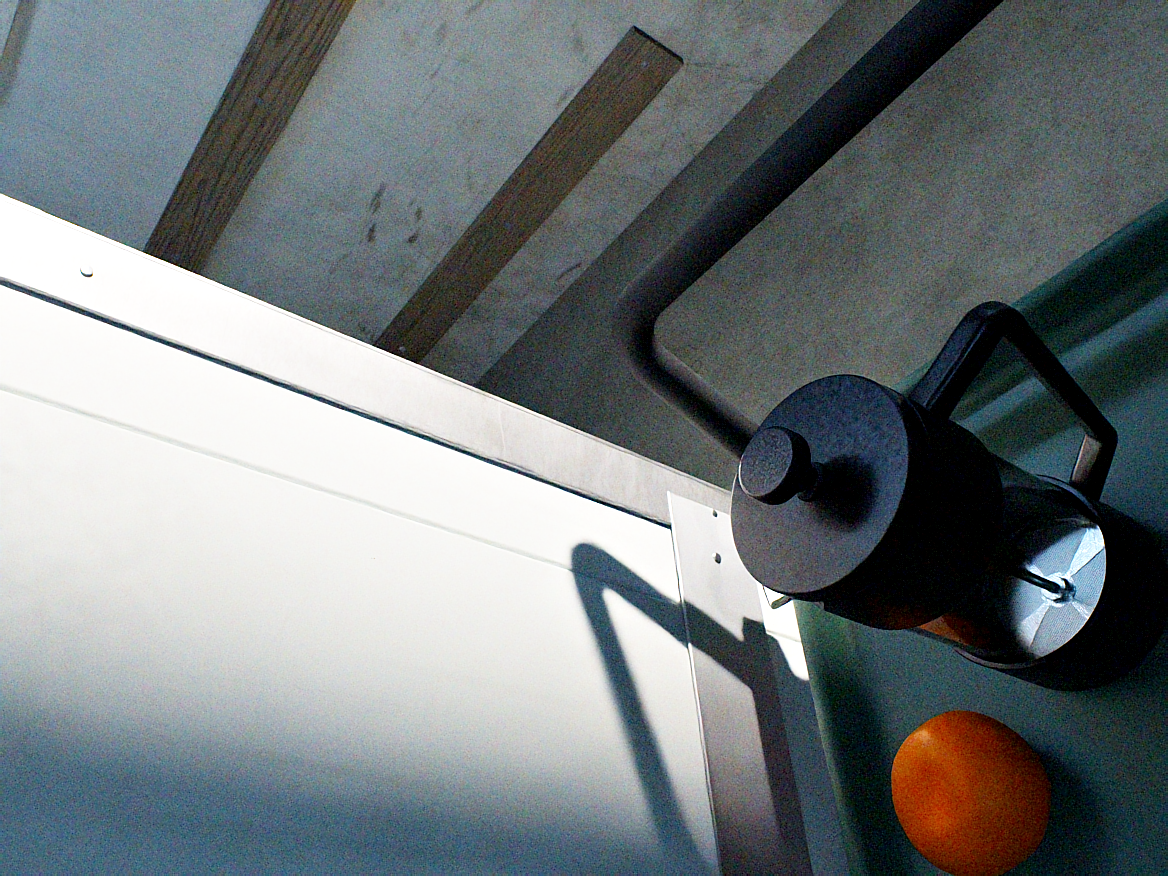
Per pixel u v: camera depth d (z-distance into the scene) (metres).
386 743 0.433
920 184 1.742
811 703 0.624
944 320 1.598
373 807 0.414
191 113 2.232
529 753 0.476
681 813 0.513
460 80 2.200
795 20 2.126
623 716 0.524
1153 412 0.456
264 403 0.492
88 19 2.045
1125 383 0.471
